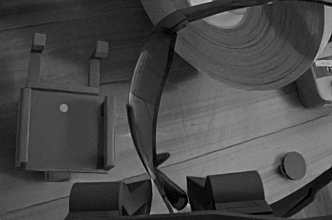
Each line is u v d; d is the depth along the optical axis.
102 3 0.500
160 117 0.484
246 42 0.428
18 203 0.395
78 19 0.481
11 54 0.437
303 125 0.566
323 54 0.567
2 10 0.447
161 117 0.485
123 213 0.167
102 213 0.151
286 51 0.398
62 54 0.460
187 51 0.504
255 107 0.542
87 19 0.485
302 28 0.367
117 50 0.489
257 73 0.445
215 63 0.482
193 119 0.500
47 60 0.451
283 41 0.393
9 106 0.420
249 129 0.528
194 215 0.113
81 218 0.147
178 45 0.508
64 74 0.454
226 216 0.113
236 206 0.148
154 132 0.176
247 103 0.539
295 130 0.557
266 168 0.520
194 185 0.200
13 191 0.397
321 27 0.352
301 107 0.574
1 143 0.406
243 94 0.540
